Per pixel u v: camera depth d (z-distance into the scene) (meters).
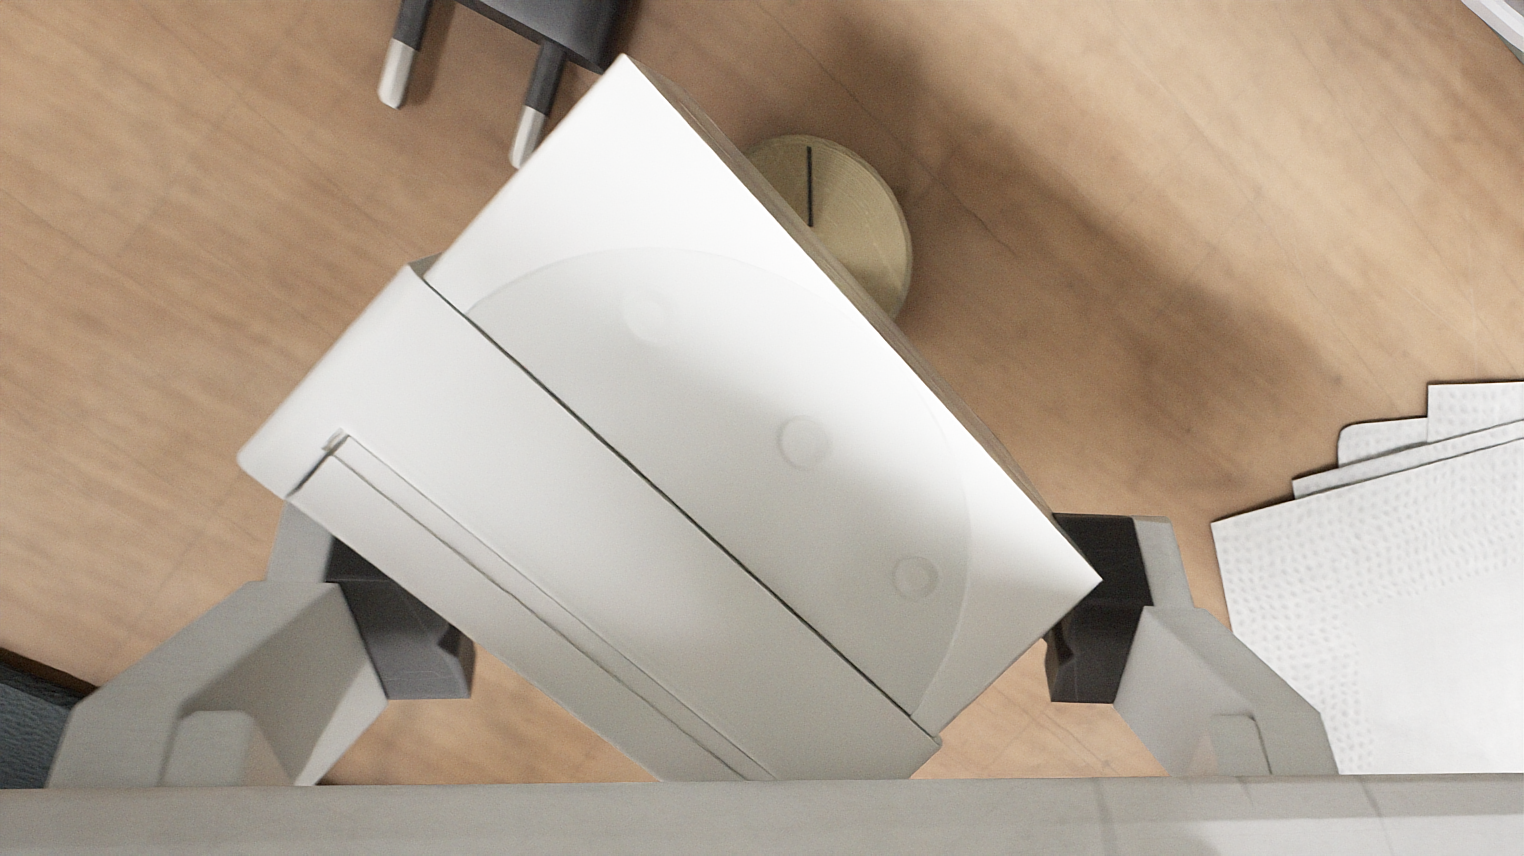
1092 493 0.250
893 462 0.125
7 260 0.192
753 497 0.124
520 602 0.123
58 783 0.103
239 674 0.114
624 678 0.129
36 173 0.190
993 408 0.240
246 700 0.116
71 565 0.208
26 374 0.198
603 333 0.114
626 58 0.104
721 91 0.210
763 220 0.112
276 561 0.121
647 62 0.206
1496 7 0.224
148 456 0.206
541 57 0.196
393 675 0.133
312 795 0.100
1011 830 0.111
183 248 0.198
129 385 0.202
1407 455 0.263
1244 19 0.229
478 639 0.123
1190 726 0.147
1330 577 0.268
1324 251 0.247
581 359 0.114
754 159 0.199
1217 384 0.250
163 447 0.206
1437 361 0.261
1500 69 0.245
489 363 0.112
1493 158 0.250
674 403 0.118
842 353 0.119
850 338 0.119
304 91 0.195
